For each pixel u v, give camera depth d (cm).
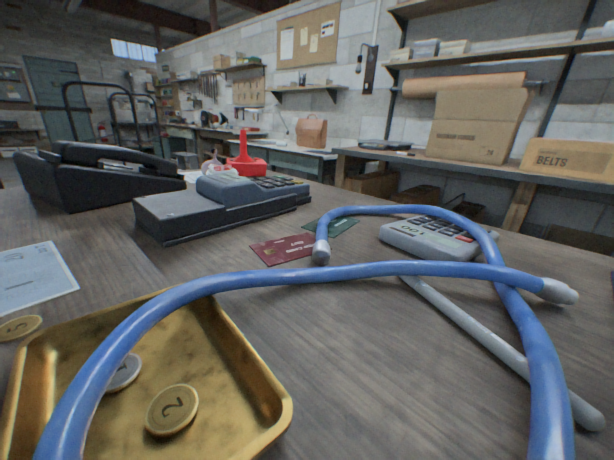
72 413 10.2
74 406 10.4
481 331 18.2
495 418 13.8
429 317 20.8
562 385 13.0
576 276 27.7
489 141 136.8
